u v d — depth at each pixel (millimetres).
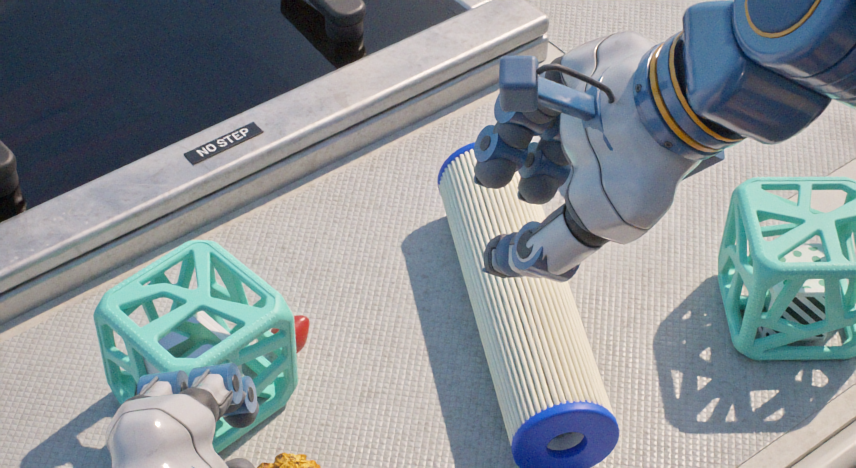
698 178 1128
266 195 1107
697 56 669
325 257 1061
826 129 1172
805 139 1163
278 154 1088
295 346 935
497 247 792
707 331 1018
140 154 1382
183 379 831
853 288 1010
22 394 968
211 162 1068
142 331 890
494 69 1192
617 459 940
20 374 980
